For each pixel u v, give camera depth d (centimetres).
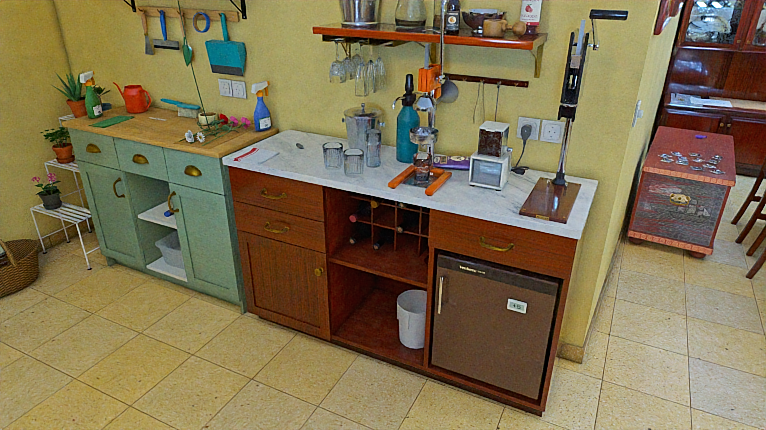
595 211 199.9
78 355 230.7
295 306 232.1
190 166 230.6
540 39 172.9
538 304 177.5
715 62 443.1
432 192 178.0
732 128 419.7
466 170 202.0
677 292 278.2
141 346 236.4
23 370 222.0
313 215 204.9
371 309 247.9
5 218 290.9
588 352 234.8
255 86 237.1
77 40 294.4
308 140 234.4
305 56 231.1
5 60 275.0
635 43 172.0
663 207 306.4
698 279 289.8
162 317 255.7
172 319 254.3
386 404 206.4
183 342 239.0
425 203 177.5
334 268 218.9
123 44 279.2
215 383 216.0
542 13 181.1
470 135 210.7
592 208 200.0
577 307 219.3
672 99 443.1
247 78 250.5
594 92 183.5
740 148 422.6
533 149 201.3
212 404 205.8
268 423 197.5
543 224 161.3
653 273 295.1
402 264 208.7
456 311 194.5
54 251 312.7
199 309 261.7
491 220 168.9
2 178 285.3
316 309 226.6
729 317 258.8
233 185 218.5
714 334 246.8
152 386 214.3
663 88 470.0
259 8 232.0
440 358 207.2
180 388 213.3
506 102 198.9
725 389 215.0
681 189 297.7
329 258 213.2
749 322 255.3
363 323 238.2
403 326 219.9
